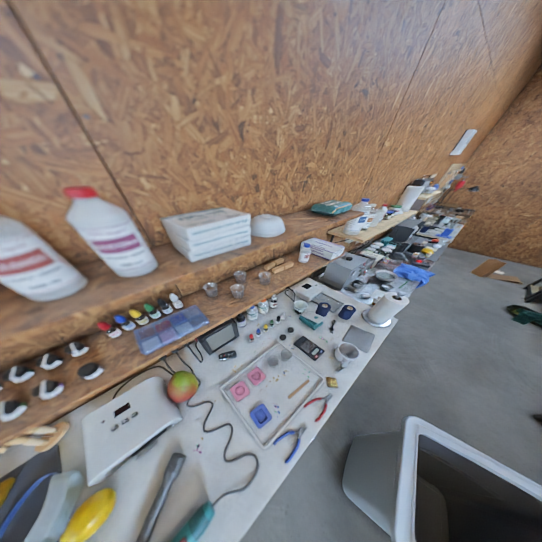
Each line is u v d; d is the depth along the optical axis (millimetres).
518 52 1335
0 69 214
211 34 304
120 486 475
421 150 1269
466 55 882
